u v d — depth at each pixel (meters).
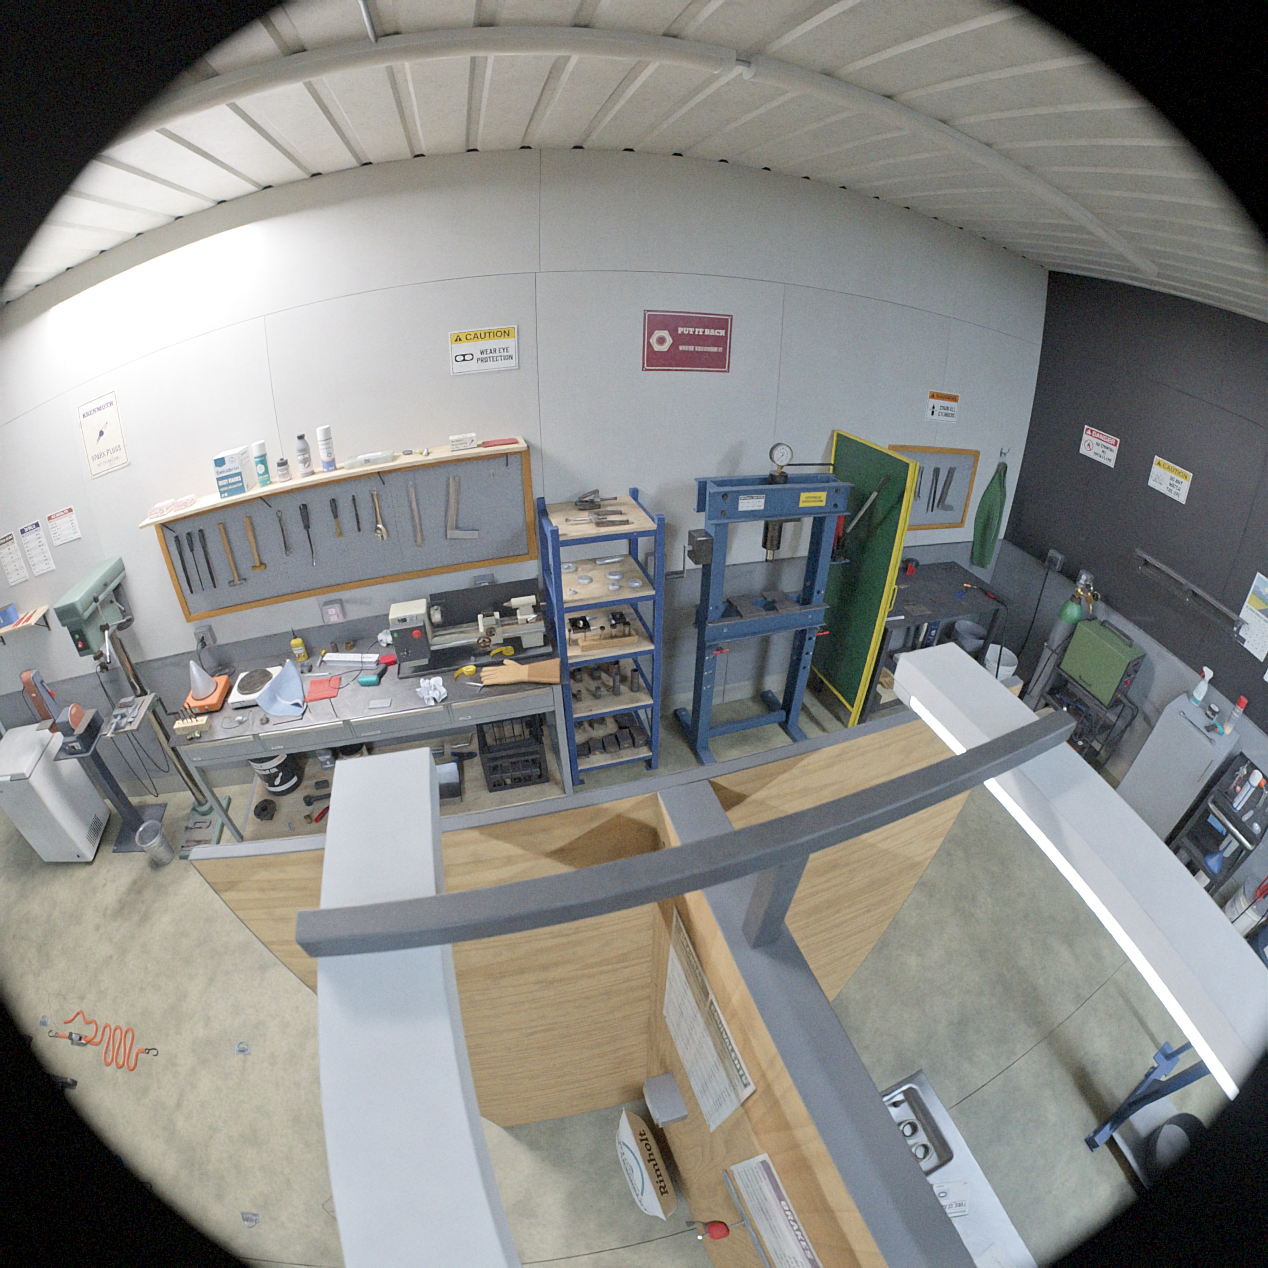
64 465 1.545
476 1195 0.170
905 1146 0.268
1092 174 0.929
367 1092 0.210
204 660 2.391
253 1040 1.578
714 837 0.354
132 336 1.438
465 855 0.572
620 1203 1.265
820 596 2.946
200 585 2.172
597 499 2.553
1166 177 0.682
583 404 2.414
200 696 2.083
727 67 0.864
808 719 3.573
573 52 0.781
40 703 1.695
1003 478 3.339
